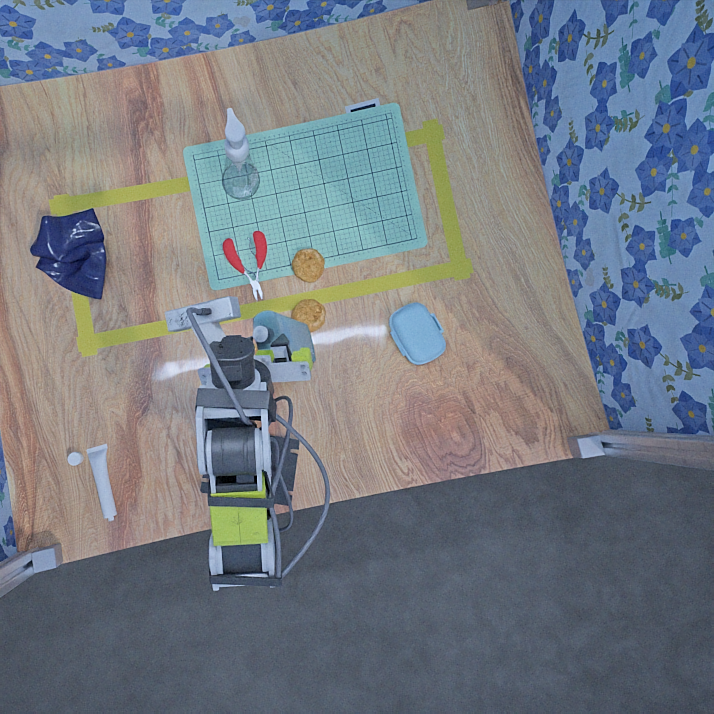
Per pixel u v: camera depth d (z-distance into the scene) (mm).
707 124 783
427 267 1128
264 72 1162
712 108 774
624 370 1023
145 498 1087
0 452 1082
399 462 1094
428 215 1137
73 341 1113
